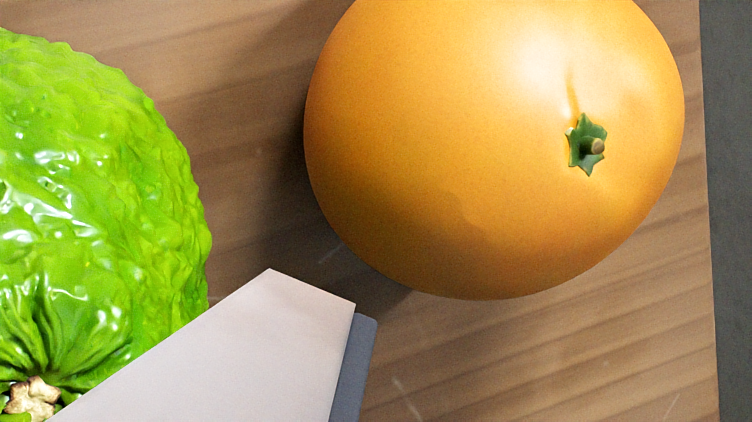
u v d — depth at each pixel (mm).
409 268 216
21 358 157
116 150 178
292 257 246
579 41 207
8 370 157
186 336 98
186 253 185
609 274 277
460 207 205
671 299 285
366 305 255
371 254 218
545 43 205
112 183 174
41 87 176
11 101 172
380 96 208
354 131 211
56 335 157
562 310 274
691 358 290
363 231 215
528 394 274
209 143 235
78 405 84
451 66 205
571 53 206
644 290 281
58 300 157
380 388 259
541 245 209
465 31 206
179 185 189
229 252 241
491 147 203
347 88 213
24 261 158
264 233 243
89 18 222
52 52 188
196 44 231
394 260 216
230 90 235
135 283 166
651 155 211
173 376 92
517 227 206
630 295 280
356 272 252
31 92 175
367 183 210
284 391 96
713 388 294
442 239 209
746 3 440
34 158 167
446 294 221
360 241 217
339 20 227
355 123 210
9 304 154
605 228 212
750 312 471
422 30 208
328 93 216
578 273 221
